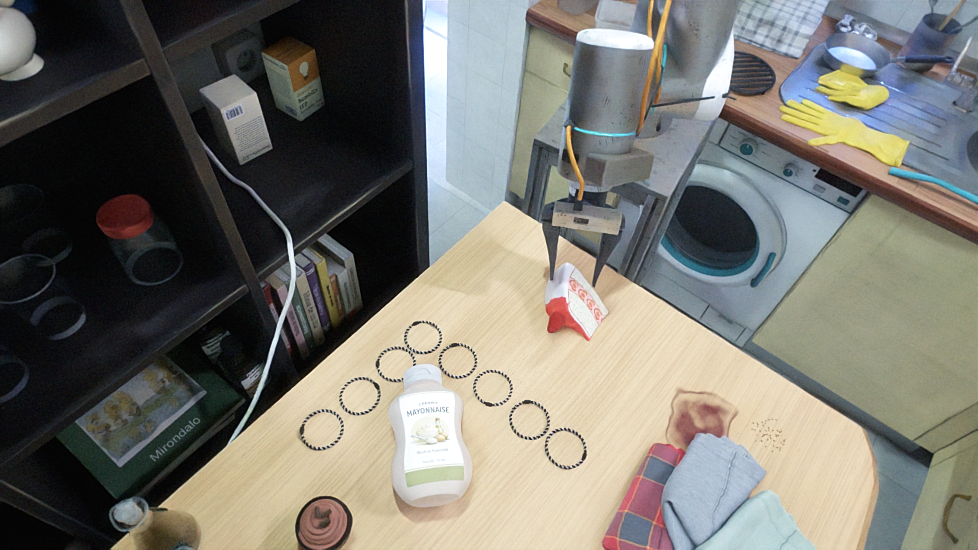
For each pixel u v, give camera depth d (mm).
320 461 796
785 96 1562
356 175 982
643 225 1303
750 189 1690
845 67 1602
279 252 882
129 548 723
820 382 1929
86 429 1005
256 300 881
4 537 949
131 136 757
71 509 867
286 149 1008
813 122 1499
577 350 916
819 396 2066
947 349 1576
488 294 968
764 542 751
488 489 787
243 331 1082
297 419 828
